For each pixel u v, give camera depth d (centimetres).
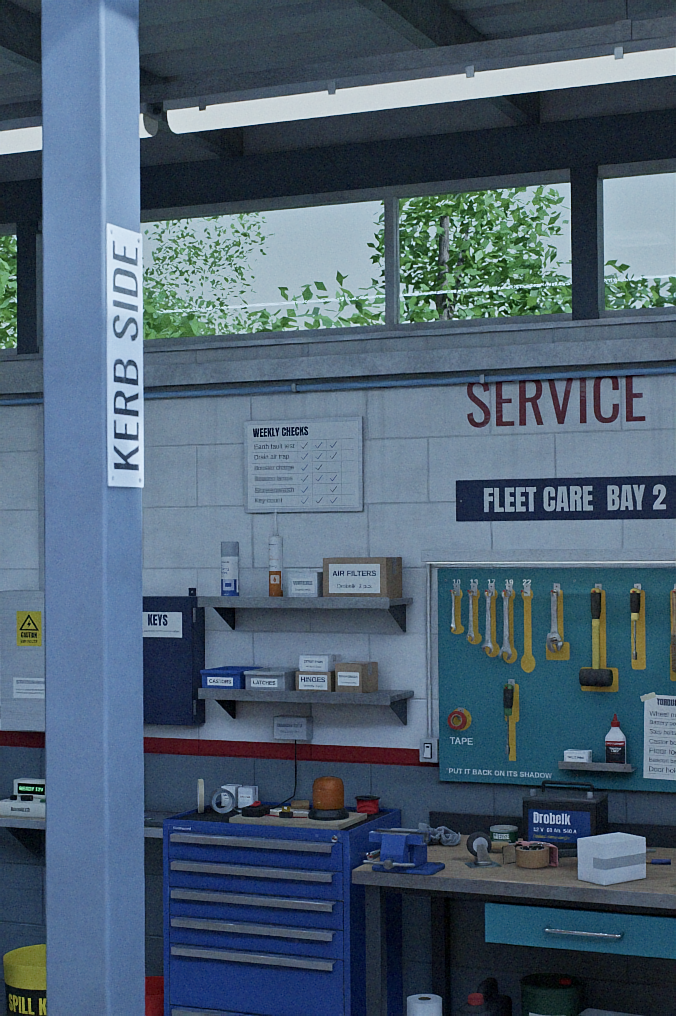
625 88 554.1
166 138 622.5
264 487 596.0
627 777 541.1
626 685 541.6
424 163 577.8
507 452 561.8
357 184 587.6
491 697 559.6
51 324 269.8
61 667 268.1
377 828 554.4
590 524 550.2
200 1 476.2
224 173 608.4
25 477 637.3
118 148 270.7
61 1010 267.1
